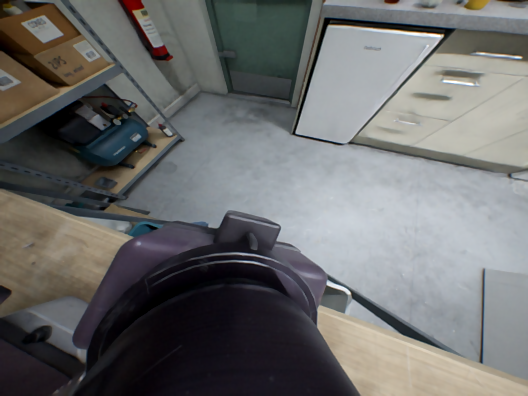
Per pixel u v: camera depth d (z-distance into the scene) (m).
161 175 1.324
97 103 1.101
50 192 0.625
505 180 1.245
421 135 1.119
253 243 0.054
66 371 0.148
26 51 0.605
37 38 0.607
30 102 0.656
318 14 0.987
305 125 1.325
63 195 0.666
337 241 1.051
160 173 1.333
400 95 0.914
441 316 0.858
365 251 1.019
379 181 1.261
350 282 0.940
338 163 1.350
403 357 0.192
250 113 1.677
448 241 1.039
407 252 1.012
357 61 0.800
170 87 1.529
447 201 1.171
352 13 0.650
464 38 0.643
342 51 0.780
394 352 0.194
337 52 0.789
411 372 0.186
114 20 0.998
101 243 0.261
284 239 1.063
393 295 0.906
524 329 0.719
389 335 0.204
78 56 0.714
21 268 0.245
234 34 1.300
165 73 1.428
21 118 0.637
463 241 1.037
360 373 0.186
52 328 0.175
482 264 0.973
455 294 0.903
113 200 1.218
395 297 0.902
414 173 1.290
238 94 1.836
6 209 0.293
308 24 1.045
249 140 1.494
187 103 1.776
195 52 1.457
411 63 0.722
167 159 1.403
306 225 1.105
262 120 1.622
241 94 1.833
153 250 0.051
